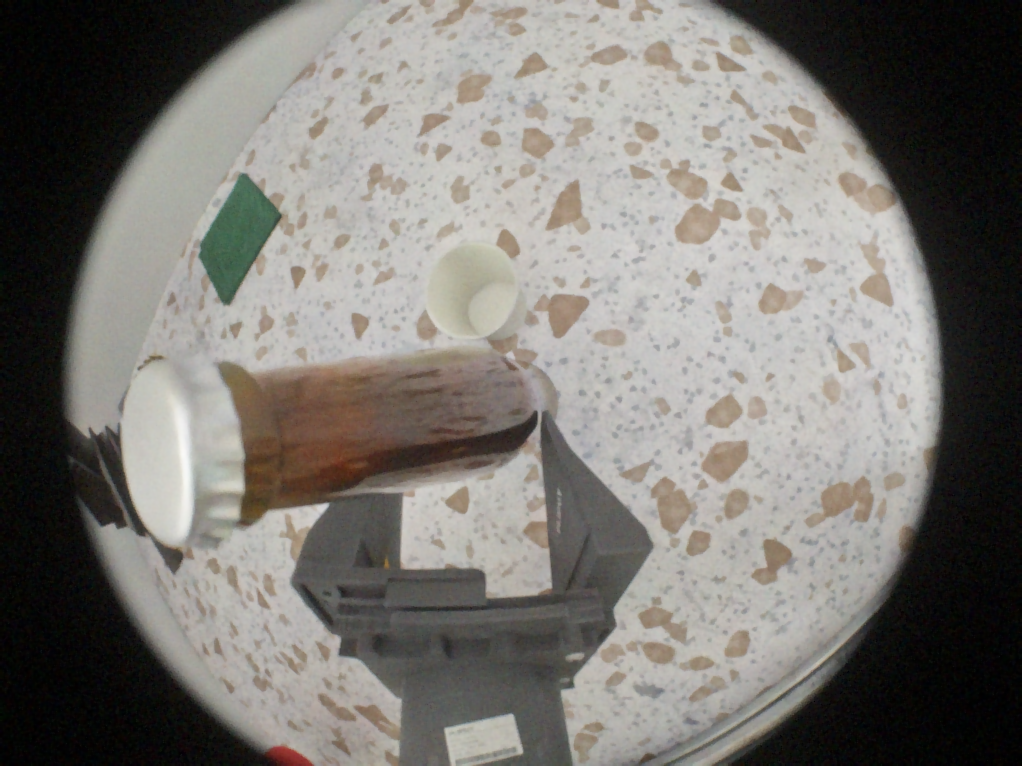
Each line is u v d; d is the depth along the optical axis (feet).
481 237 0.873
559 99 0.817
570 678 0.381
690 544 0.720
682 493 0.729
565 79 0.812
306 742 1.087
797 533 0.648
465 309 0.849
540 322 0.827
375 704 0.965
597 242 0.790
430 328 0.909
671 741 0.698
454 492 0.883
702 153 0.716
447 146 0.908
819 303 0.643
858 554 0.595
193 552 1.257
